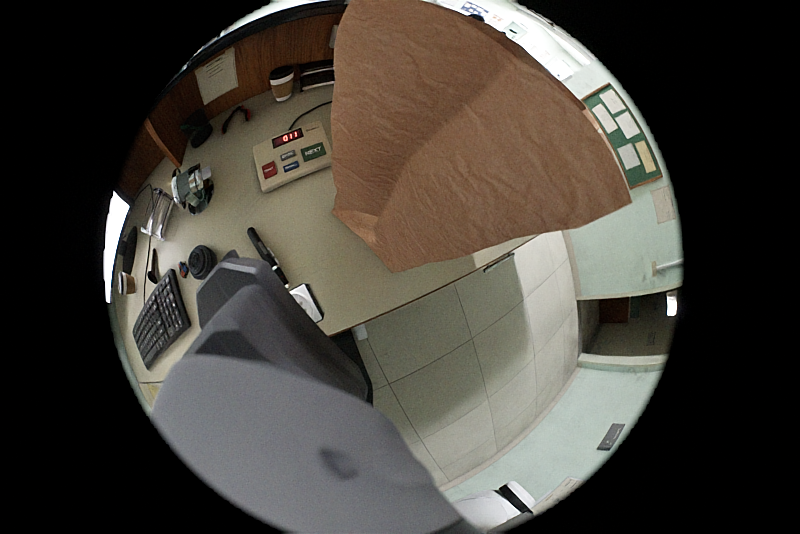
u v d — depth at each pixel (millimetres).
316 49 260
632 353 805
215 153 286
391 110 100
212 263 256
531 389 1379
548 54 1868
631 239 784
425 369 1139
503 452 1174
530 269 1466
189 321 238
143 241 185
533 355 1402
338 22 173
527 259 1466
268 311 70
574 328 1663
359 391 97
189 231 261
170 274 220
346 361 113
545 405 1448
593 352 1634
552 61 2168
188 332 236
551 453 719
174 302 216
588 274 1470
